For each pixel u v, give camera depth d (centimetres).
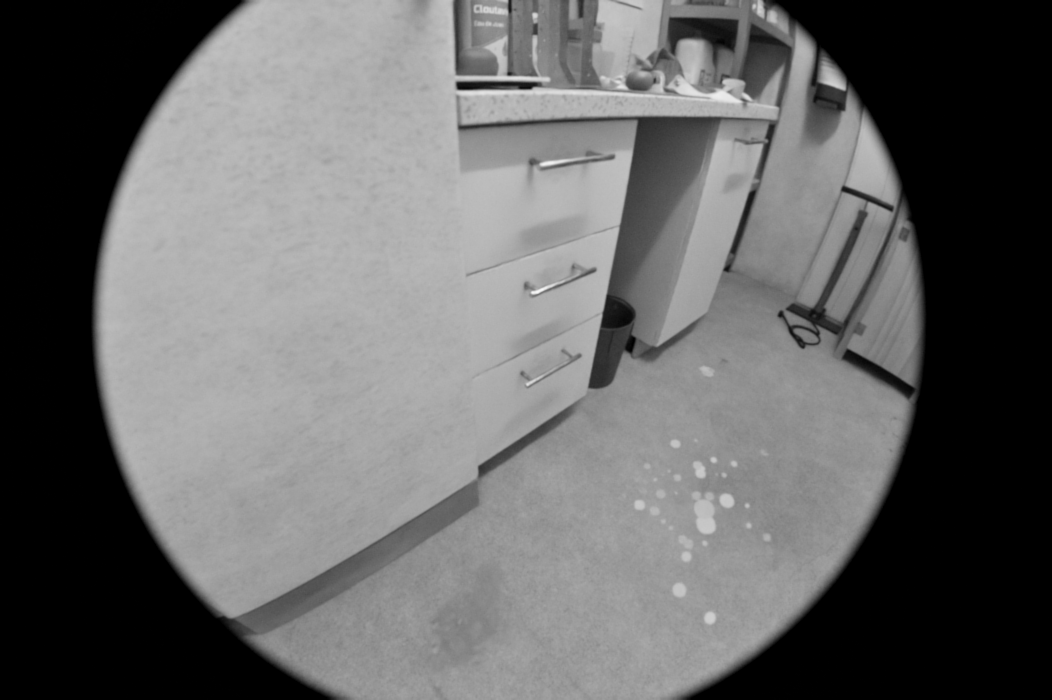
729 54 137.5
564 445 104.3
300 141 29.7
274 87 26.5
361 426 49.7
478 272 58.3
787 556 75.7
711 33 145.2
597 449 103.3
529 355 78.3
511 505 89.4
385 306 43.3
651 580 74.2
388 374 48.5
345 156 32.7
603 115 55.9
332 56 27.9
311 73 27.6
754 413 113.7
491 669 60.7
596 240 73.9
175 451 34.1
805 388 122.7
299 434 43.8
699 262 114.5
